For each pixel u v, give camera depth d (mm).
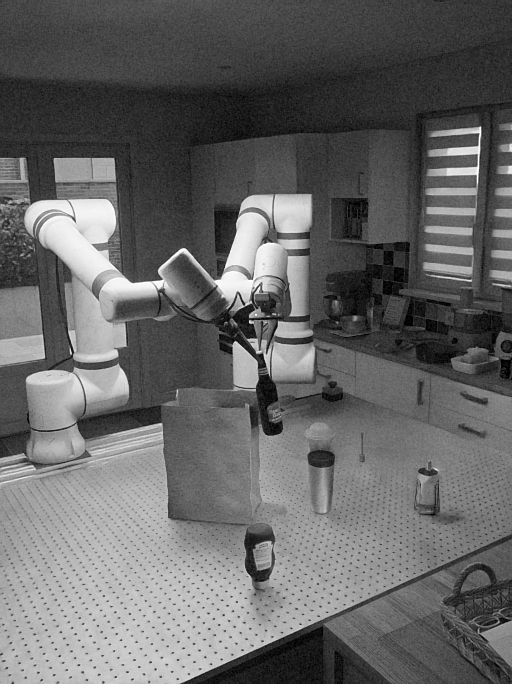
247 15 2918
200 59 3913
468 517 1941
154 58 3858
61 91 4829
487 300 3900
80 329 2297
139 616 1520
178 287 1761
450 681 1275
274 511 1997
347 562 1722
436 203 4091
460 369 3334
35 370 5108
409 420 2740
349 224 4416
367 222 4252
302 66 4208
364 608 1498
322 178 4356
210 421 1863
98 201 2239
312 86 4926
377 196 4115
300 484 2174
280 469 2291
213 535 1869
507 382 3154
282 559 1741
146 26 3085
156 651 1410
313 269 4456
